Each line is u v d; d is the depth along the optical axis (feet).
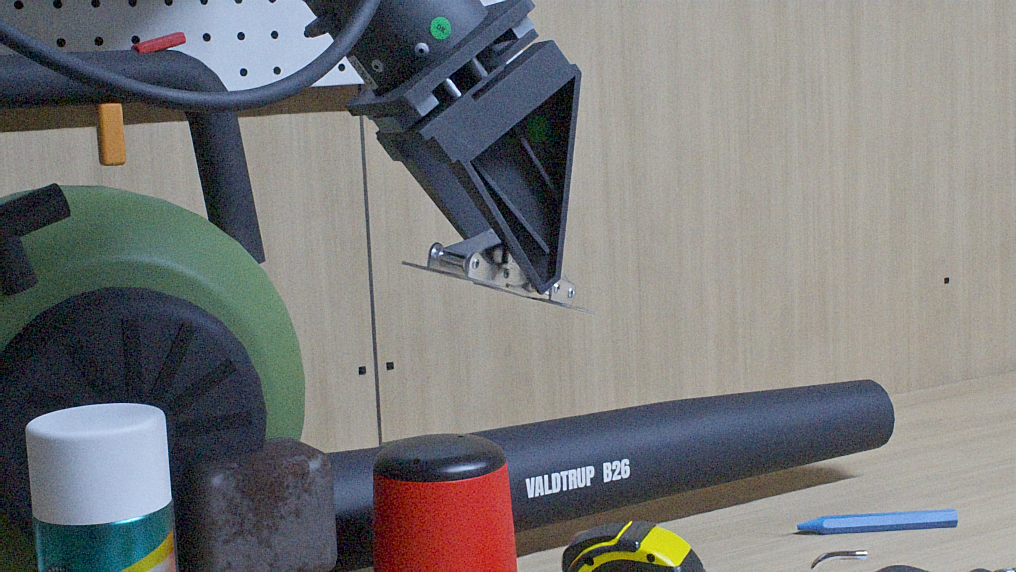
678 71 4.448
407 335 4.105
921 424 4.570
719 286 4.600
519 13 2.171
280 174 3.882
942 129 4.978
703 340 4.592
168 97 1.701
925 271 5.005
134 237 2.841
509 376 4.273
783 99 4.647
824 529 3.594
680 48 4.443
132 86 1.689
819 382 4.832
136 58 2.960
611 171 4.370
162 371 2.739
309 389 3.981
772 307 4.708
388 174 4.029
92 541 2.263
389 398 4.097
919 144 4.936
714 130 4.532
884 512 3.752
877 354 4.940
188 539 2.777
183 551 2.808
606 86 4.332
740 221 4.614
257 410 2.842
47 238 2.779
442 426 4.185
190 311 2.766
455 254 2.220
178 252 2.878
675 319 4.533
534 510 3.423
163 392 2.744
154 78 2.968
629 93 4.372
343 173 3.966
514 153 2.262
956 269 5.073
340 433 4.038
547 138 2.276
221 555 2.745
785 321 4.739
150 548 2.305
